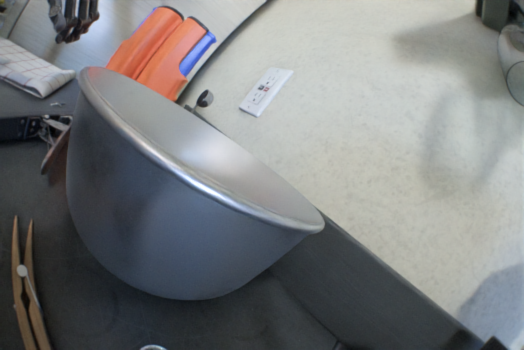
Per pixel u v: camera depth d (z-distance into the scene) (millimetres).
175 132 191
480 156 114
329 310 141
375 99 208
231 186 217
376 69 218
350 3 297
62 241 54
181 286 61
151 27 158
